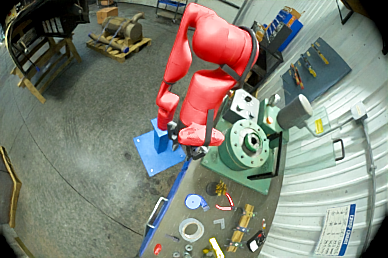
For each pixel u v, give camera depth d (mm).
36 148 973
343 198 262
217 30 135
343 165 351
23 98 1054
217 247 439
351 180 260
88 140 1299
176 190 633
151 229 578
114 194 1165
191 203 558
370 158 165
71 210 904
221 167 664
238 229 537
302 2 1113
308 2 908
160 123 805
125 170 1306
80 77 1576
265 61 2196
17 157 746
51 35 1075
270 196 688
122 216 1090
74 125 1301
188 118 258
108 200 1117
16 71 719
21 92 1053
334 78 530
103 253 805
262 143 615
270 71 1750
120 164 1315
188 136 233
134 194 1230
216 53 156
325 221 286
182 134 233
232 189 654
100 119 1440
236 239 529
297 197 583
